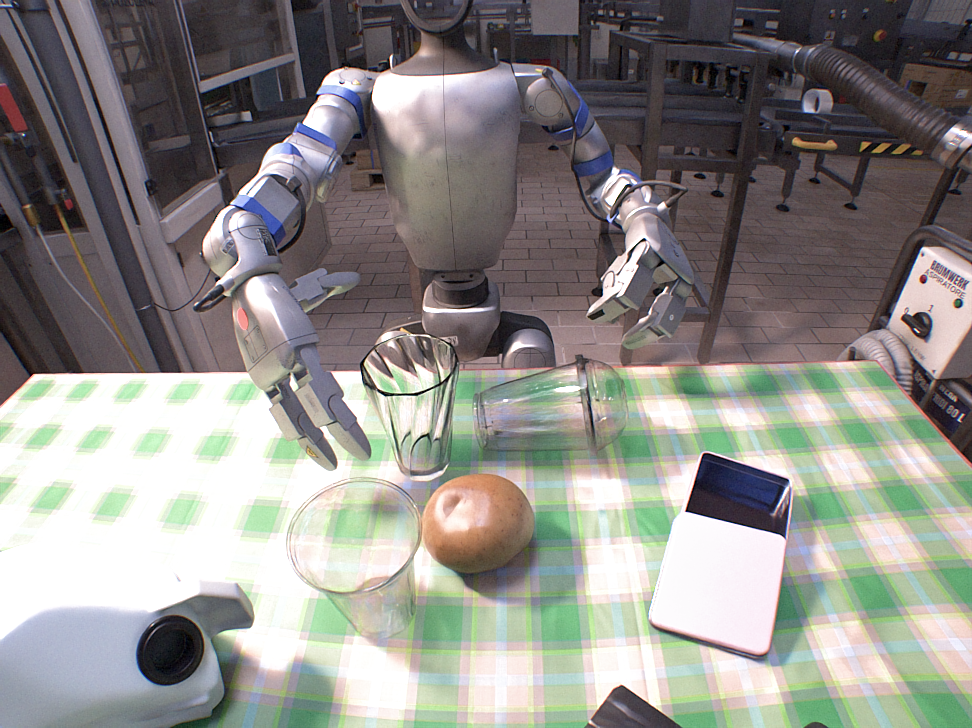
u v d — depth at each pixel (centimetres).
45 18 83.3
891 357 74.8
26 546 27.5
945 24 266.6
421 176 68.9
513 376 62.6
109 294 136.2
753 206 322.6
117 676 26.4
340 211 340.6
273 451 54.4
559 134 68.6
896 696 29.9
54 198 96.0
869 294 226.9
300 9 354.9
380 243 293.0
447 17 487.1
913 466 45.9
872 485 44.7
